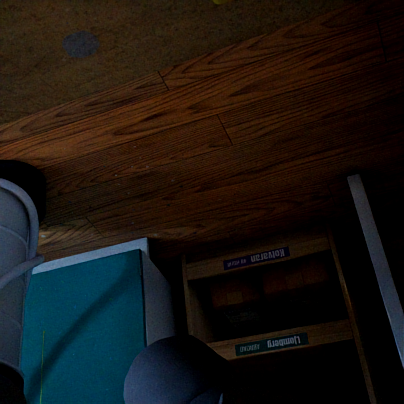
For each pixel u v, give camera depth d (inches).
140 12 15.56
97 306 79.37
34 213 74.27
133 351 73.79
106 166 73.91
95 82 17.34
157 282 83.41
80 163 73.63
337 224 81.35
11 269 67.64
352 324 72.04
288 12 15.44
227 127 68.44
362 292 90.35
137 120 68.01
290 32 58.70
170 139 70.12
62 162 73.58
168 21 15.74
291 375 83.84
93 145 71.22
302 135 69.06
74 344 77.87
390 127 67.76
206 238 84.56
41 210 79.67
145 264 81.25
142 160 72.93
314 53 60.48
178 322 86.45
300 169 73.37
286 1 15.20
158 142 70.55
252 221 81.36
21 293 69.51
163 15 15.61
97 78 17.22
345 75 62.45
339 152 70.98
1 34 16.18
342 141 69.61
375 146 70.07
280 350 74.09
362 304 89.74
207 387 3.57
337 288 81.10
